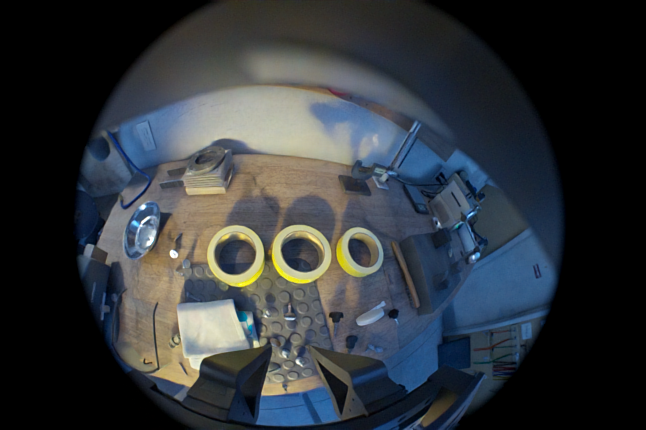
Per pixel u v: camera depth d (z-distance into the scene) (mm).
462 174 556
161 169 243
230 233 225
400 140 426
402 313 263
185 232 210
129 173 156
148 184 194
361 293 269
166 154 241
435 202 547
